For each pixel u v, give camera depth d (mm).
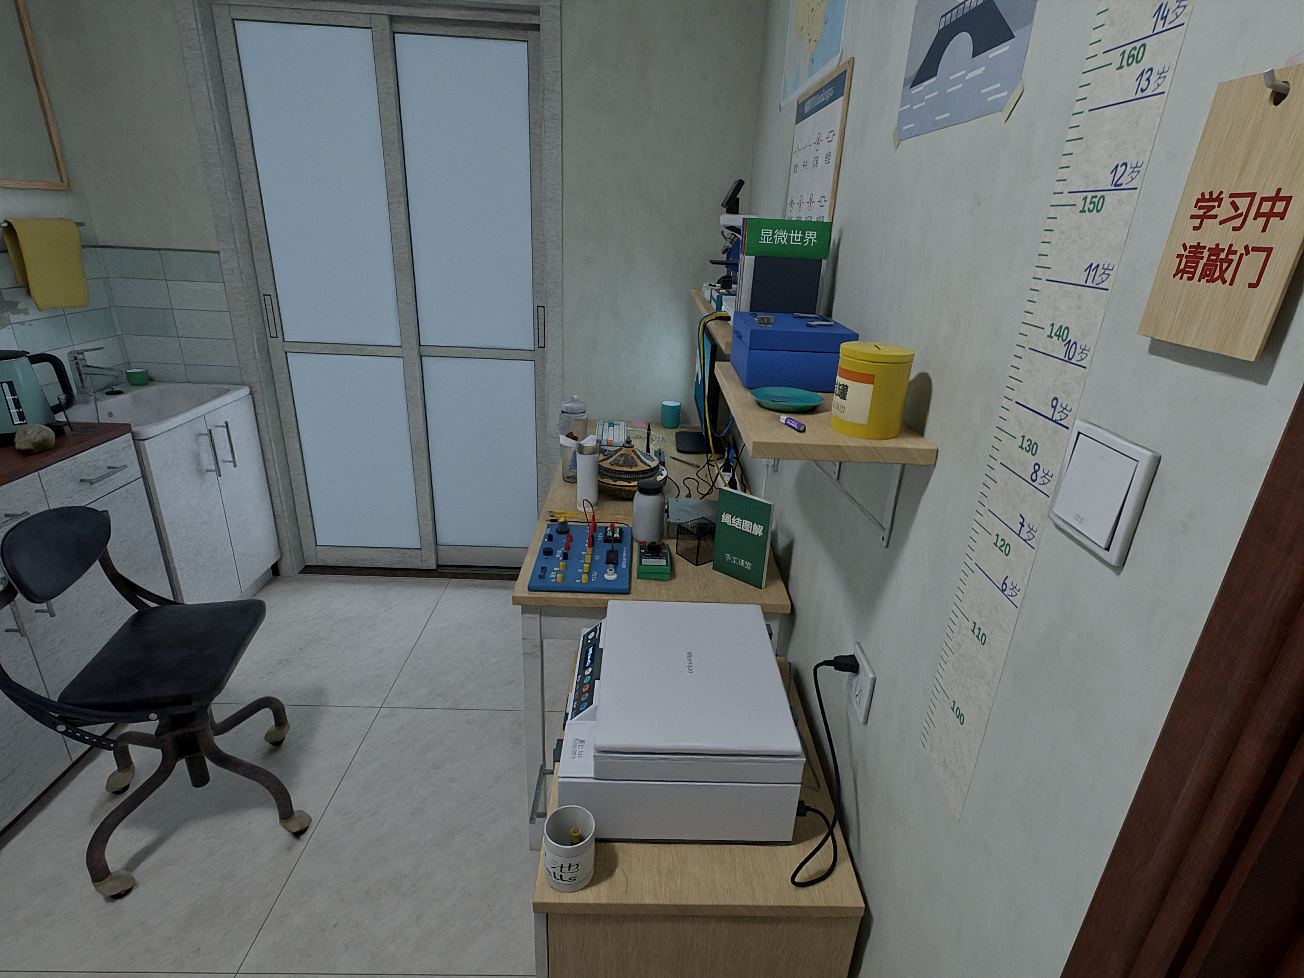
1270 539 353
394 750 1948
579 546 1557
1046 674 566
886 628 926
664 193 2312
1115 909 453
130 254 2338
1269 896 383
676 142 2254
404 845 1661
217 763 1611
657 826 971
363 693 2167
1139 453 459
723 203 1757
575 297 2434
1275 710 350
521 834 1707
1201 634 394
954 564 736
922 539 820
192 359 2477
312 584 2764
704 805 958
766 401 889
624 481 1825
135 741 1672
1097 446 502
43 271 2033
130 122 2196
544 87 2175
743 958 951
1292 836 365
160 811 1717
